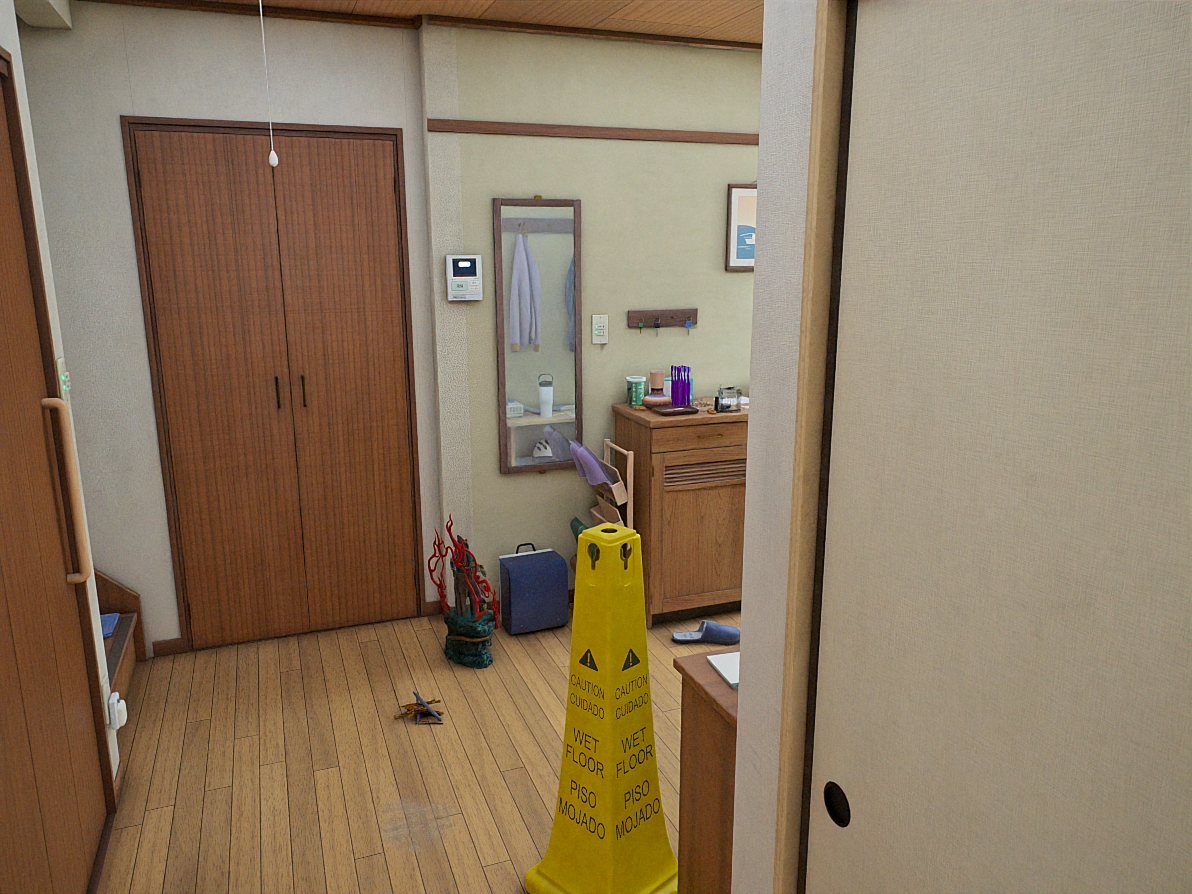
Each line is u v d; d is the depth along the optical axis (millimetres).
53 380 2176
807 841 1232
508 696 3068
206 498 3323
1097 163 729
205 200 3114
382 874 2204
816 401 1107
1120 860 764
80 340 3071
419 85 3290
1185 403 676
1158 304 690
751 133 3712
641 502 3555
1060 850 823
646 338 3737
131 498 3234
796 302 1117
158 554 3308
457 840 2328
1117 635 748
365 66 3211
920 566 969
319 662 3325
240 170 3133
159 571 3321
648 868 2067
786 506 1178
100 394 3127
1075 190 750
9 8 2086
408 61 3259
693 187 3670
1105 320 734
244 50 3064
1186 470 680
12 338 1912
